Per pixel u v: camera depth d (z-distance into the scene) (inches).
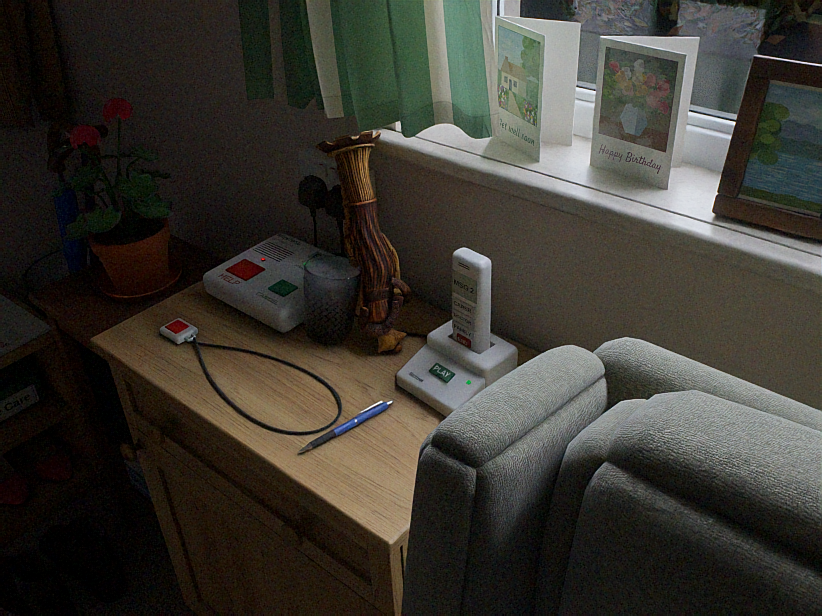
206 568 53.98
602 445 17.75
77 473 73.10
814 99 32.04
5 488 70.19
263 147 53.90
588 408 19.81
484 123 37.51
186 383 42.88
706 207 35.76
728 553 15.19
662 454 16.51
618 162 38.65
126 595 64.58
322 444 38.59
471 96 36.75
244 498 43.01
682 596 15.75
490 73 36.32
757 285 34.53
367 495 35.76
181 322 46.72
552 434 18.65
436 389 40.18
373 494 35.80
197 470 45.82
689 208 35.74
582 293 41.24
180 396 42.00
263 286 47.36
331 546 39.19
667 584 15.95
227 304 49.13
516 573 19.23
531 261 42.58
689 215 35.20
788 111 32.68
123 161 68.17
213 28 51.70
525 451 17.90
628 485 16.63
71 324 53.76
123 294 55.95
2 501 69.83
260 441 38.93
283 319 45.28
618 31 190.15
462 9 34.63
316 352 44.71
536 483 18.44
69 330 56.85
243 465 41.87
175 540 54.71
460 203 44.13
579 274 40.82
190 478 47.19
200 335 46.52
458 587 18.25
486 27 35.16
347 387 42.08
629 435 17.19
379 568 36.11
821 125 32.06
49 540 67.34
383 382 42.30
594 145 39.23
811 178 32.64
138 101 62.08
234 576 50.87
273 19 41.49
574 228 39.72
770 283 34.08
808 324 33.75
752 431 16.55
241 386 42.49
